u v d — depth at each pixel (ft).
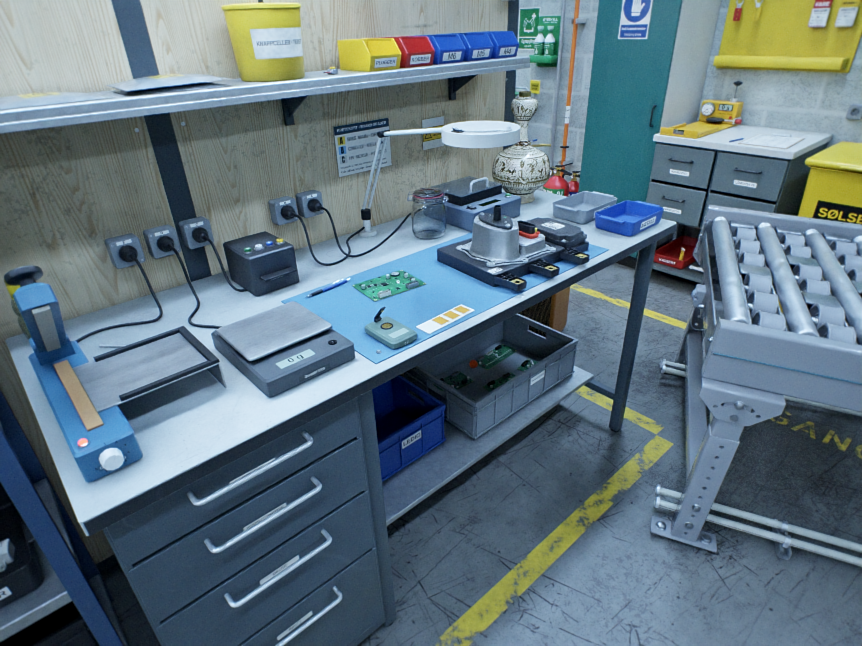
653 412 7.629
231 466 3.100
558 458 6.897
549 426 7.438
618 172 11.163
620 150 10.958
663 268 10.935
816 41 9.244
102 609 3.827
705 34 10.134
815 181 8.352
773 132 9.818
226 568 3.355
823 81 9.403
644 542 5.766
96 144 4.050
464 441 6.279
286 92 4.156
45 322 2.759
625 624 5.001
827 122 9.567
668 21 9.438
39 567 3.674
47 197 3.964
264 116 4.823
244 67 4.163
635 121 10.512
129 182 4.289
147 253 4.572
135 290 4.614
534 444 7.136
